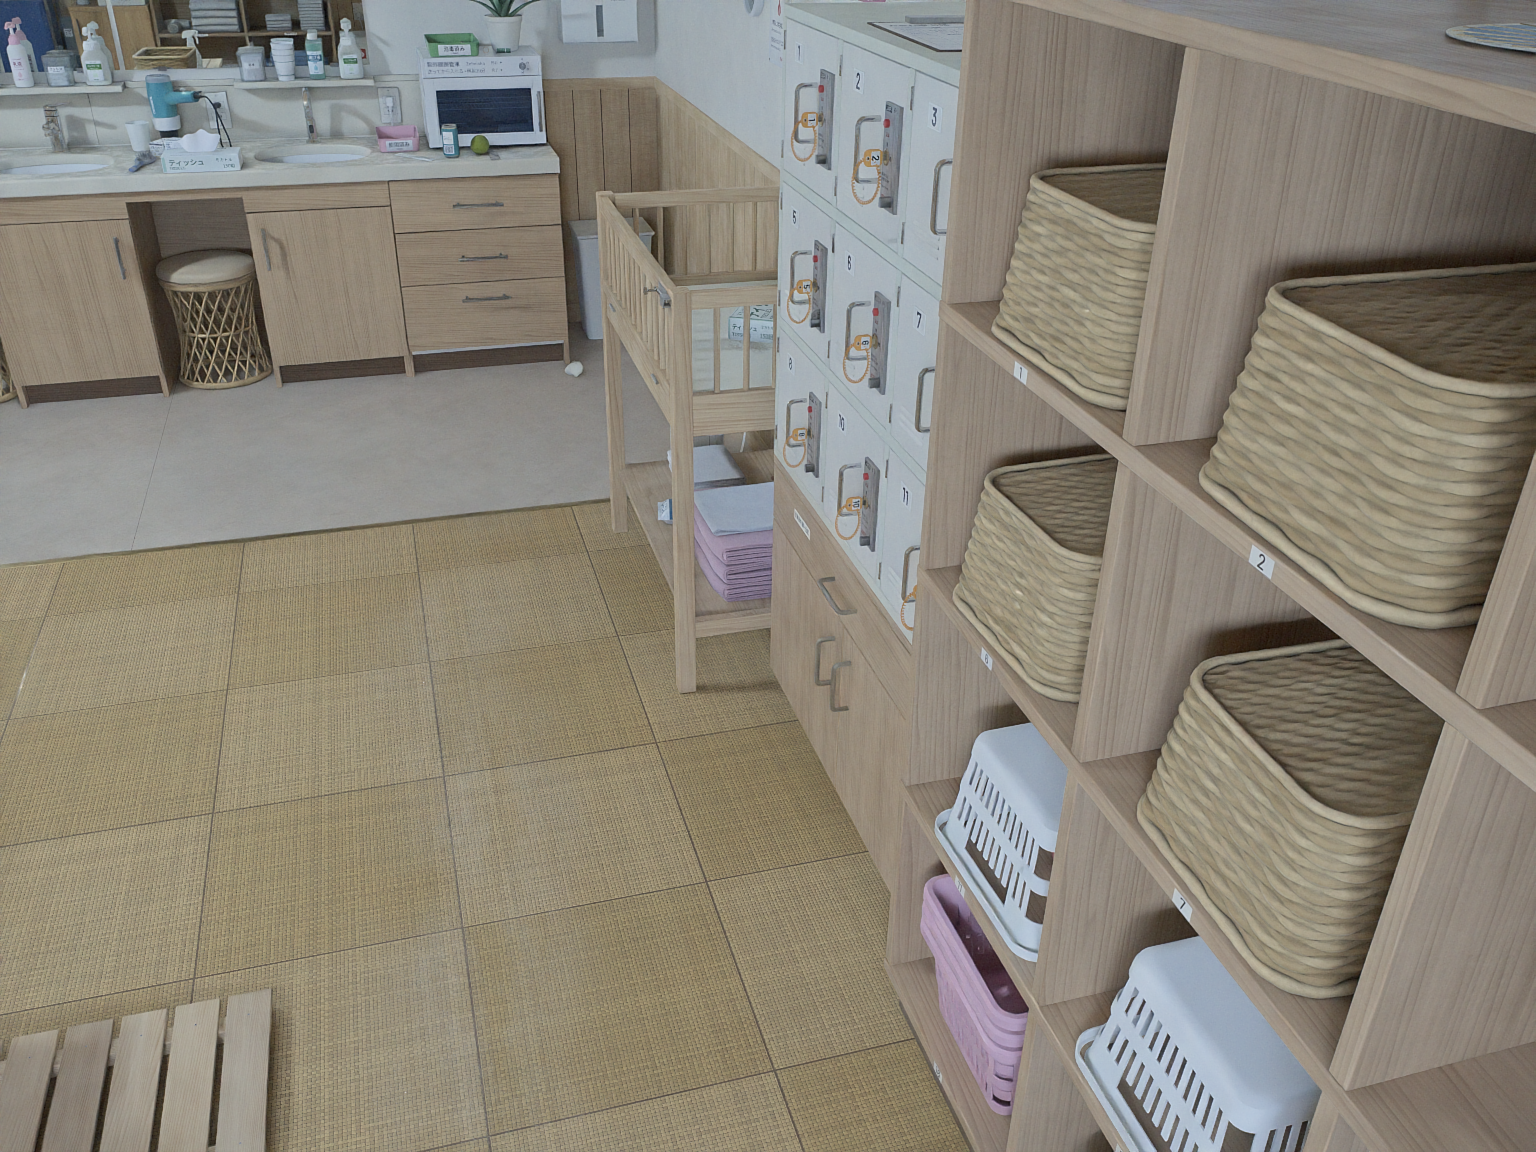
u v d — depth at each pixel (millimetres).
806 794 2693
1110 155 1557
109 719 2873
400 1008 2184
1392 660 925
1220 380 1216
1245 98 1085
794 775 2746
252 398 4502
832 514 2386
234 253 4562
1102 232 1281
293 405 4455
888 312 1985
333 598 3343
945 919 1890
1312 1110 1273
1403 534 930
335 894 2414
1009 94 1485
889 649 2180
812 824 2611
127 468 3995
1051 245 1364
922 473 1943
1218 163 1107
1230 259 1156
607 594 3386
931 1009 2059
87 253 4197
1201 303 1169
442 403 4495
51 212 4112
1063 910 1515
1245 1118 1261
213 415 4366
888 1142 1976
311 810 2620
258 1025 2101
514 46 4543
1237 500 1096
